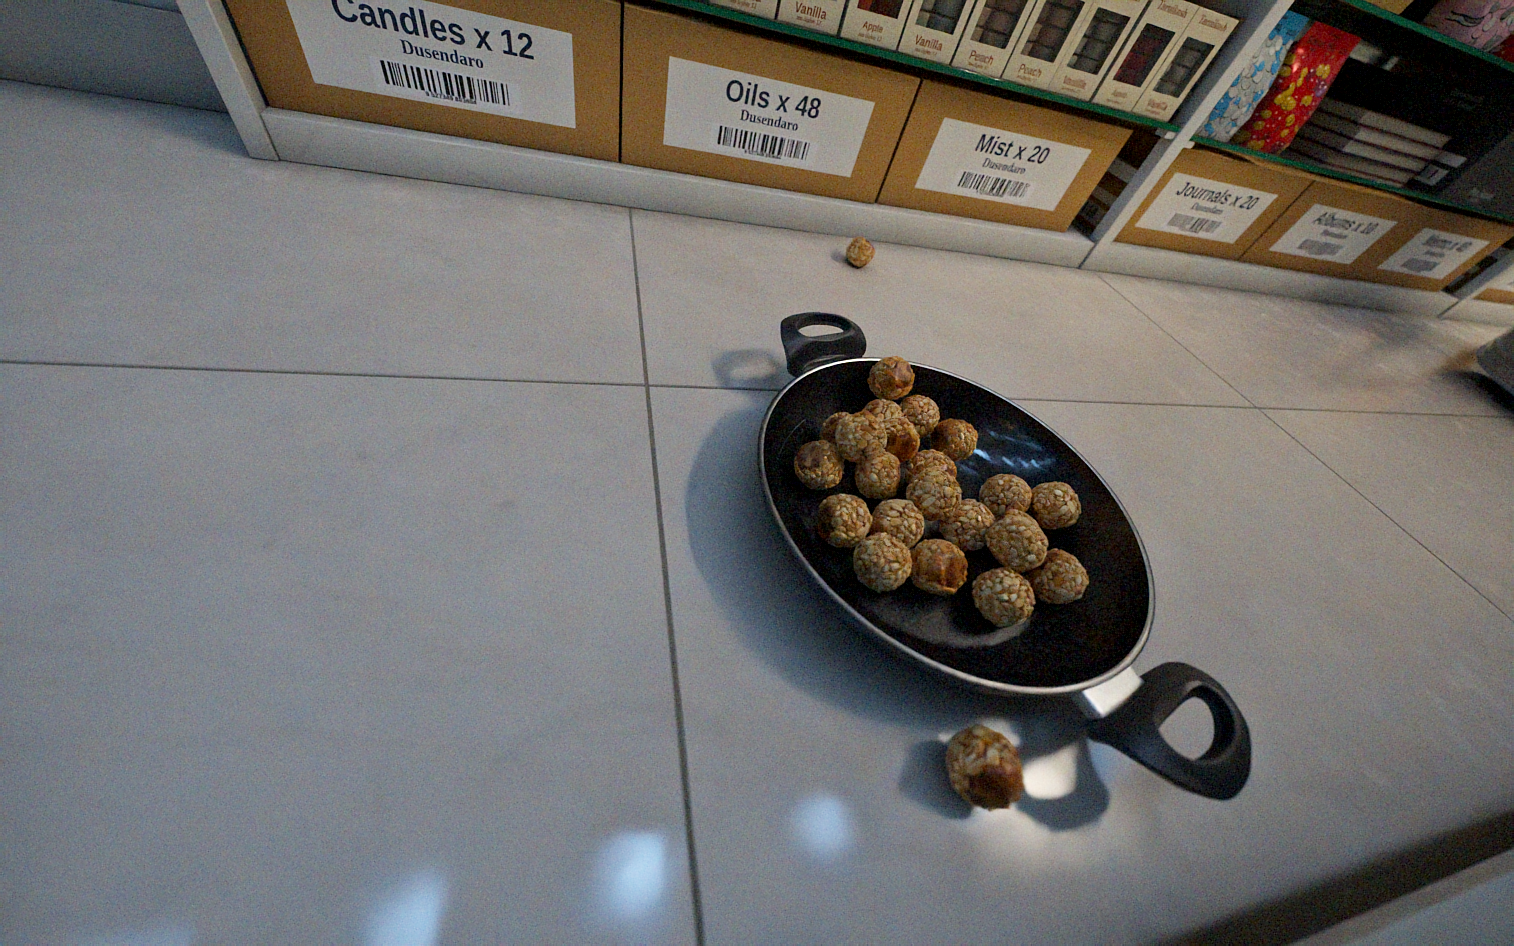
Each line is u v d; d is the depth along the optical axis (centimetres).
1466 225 99.6
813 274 63.9
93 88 55.4
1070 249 83.4
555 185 61.5
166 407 32.1
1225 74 66.3
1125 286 85.9
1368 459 62.8
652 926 21.0
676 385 44.2
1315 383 75.5
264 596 26.1
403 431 34.8
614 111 58.5
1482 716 38.6
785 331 42.4
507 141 58.8
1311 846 29.2
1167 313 81.7
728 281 58.1
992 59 60.6
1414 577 48.6
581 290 50.6
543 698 25.8
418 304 43.9
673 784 24.5
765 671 29.1
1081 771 29.2
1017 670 30.9
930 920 23.2
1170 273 91.7
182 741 21.7
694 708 27.0
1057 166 74.2
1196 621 38.8
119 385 32.5
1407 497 58.6
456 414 36.8
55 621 23.6
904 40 57.5
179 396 32.9
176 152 51.4
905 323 60.5
